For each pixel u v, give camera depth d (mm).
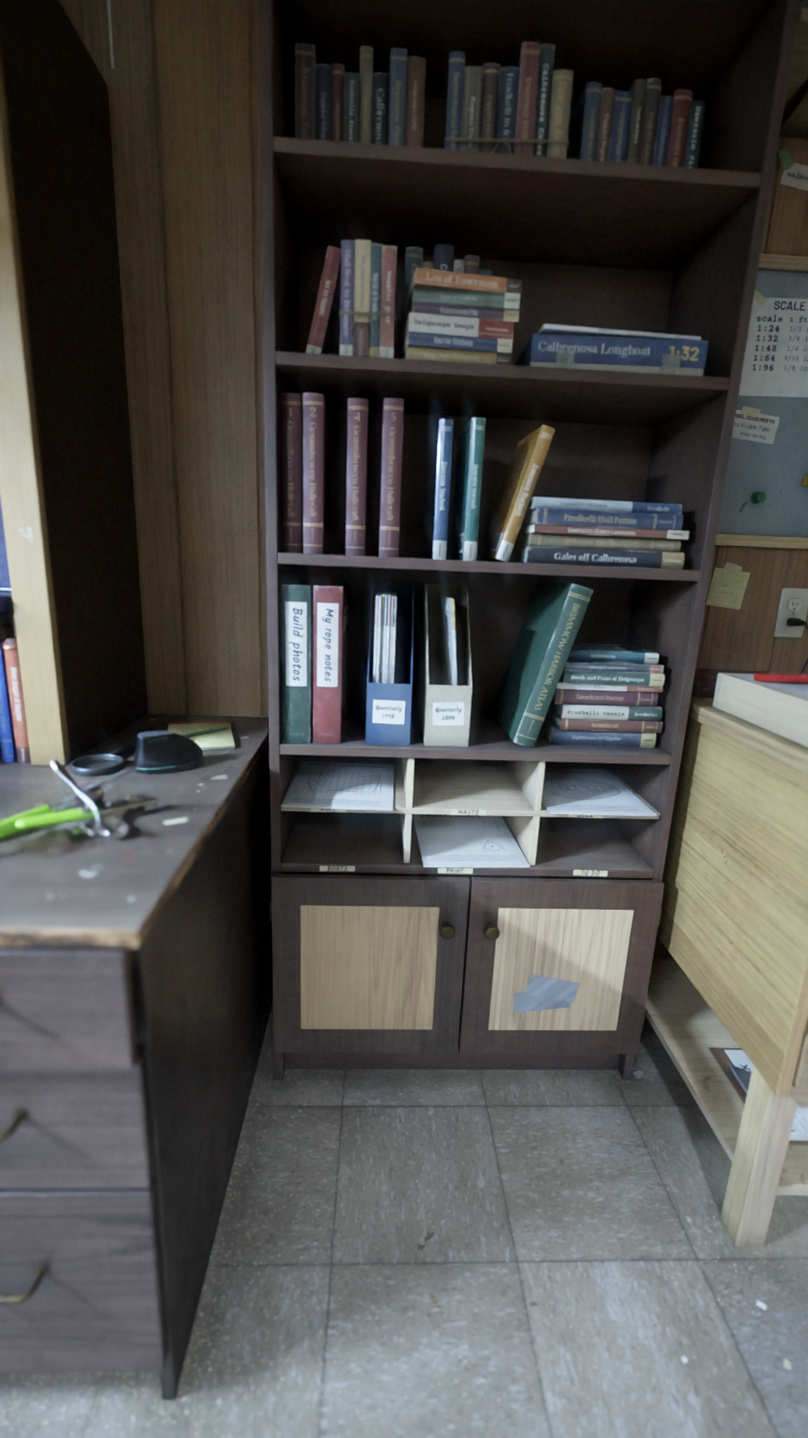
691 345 1053
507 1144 1233
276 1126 1251
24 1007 638
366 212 1096
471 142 1039
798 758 918
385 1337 917
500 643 1440
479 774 1446
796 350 1319
